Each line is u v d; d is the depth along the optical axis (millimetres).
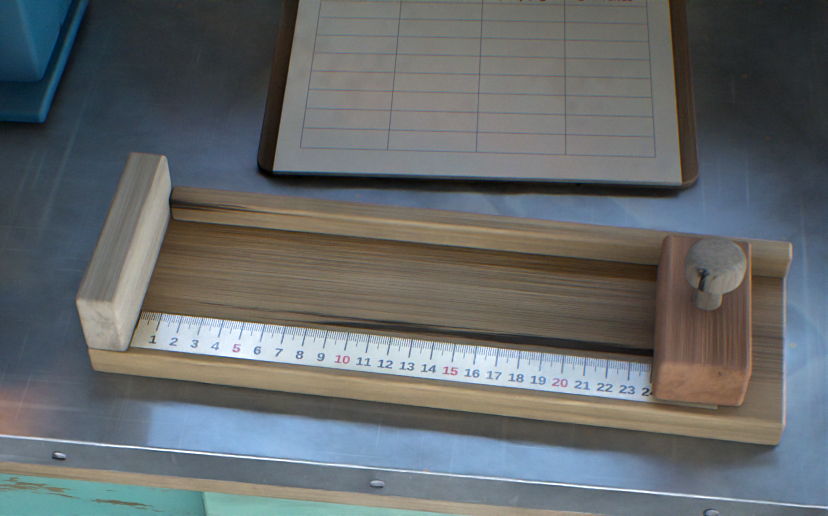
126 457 689
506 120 784
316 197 767
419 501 687
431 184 769
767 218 744
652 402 661
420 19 835
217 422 687
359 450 674
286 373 683
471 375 675
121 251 683
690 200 753
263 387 694
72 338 721
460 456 669
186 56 836
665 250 679
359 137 782
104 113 812
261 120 803
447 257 717
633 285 701
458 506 686
